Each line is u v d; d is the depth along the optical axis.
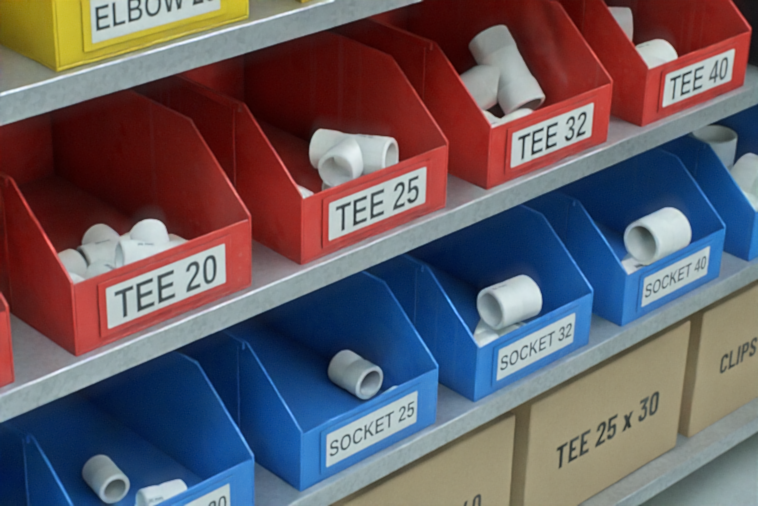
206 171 1.703
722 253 2.416
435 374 1.976
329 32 1.932
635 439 2.393
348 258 1.784
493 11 2.121
